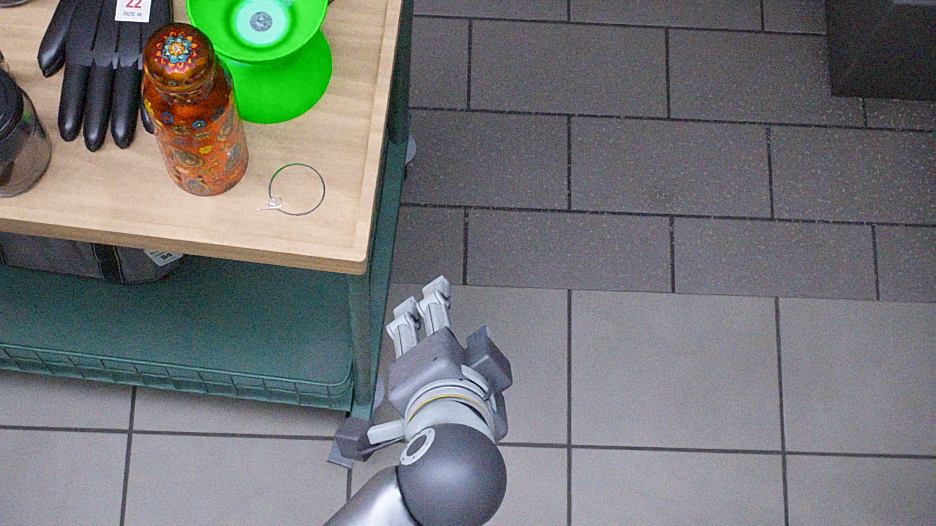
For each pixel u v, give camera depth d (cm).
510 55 226.4
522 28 228.0
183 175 129.2
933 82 221.7
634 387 210.7
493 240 216.5
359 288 144.3
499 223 217.4
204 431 205.1
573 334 212.7
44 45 134.4
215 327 193.6
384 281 197.5
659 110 224.8
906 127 226.4
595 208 219.1
